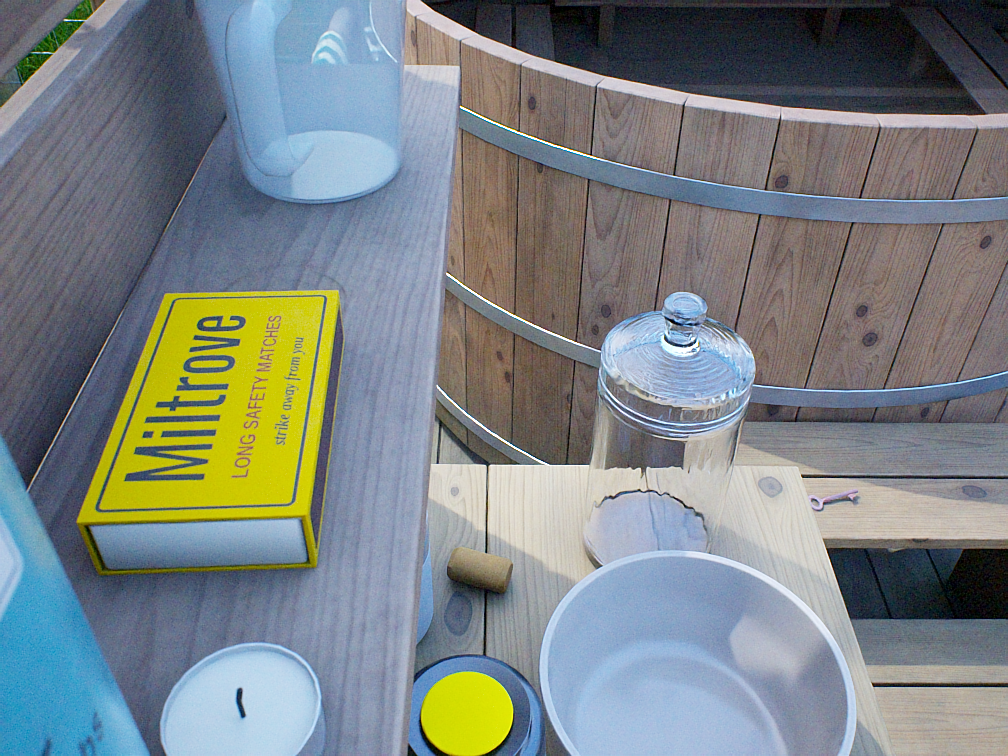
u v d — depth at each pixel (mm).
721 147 1326
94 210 355
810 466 1507
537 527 797
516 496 824
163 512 264
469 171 1611
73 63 348
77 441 319
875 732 658
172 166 440
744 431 1568
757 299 1466
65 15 331
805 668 641
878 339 1498
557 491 829
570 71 1385
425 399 339
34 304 309
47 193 318
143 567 275
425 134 505
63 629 132
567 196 1488
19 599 118
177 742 223
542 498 822
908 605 1812
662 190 1394
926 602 1818
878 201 1331
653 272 1491
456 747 398
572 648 661
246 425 292
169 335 326
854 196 1332
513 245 1618
